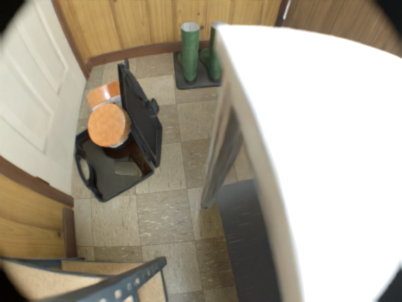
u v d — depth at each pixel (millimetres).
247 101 139
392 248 88
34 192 559
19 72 485
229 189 674
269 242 602
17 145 489
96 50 1108
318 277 85
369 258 87
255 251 590
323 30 718
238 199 661
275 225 121
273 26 1139
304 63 153
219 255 787
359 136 125
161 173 927
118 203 859
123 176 909
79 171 870
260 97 133
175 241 806
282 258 113
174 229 827
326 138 122
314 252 92
